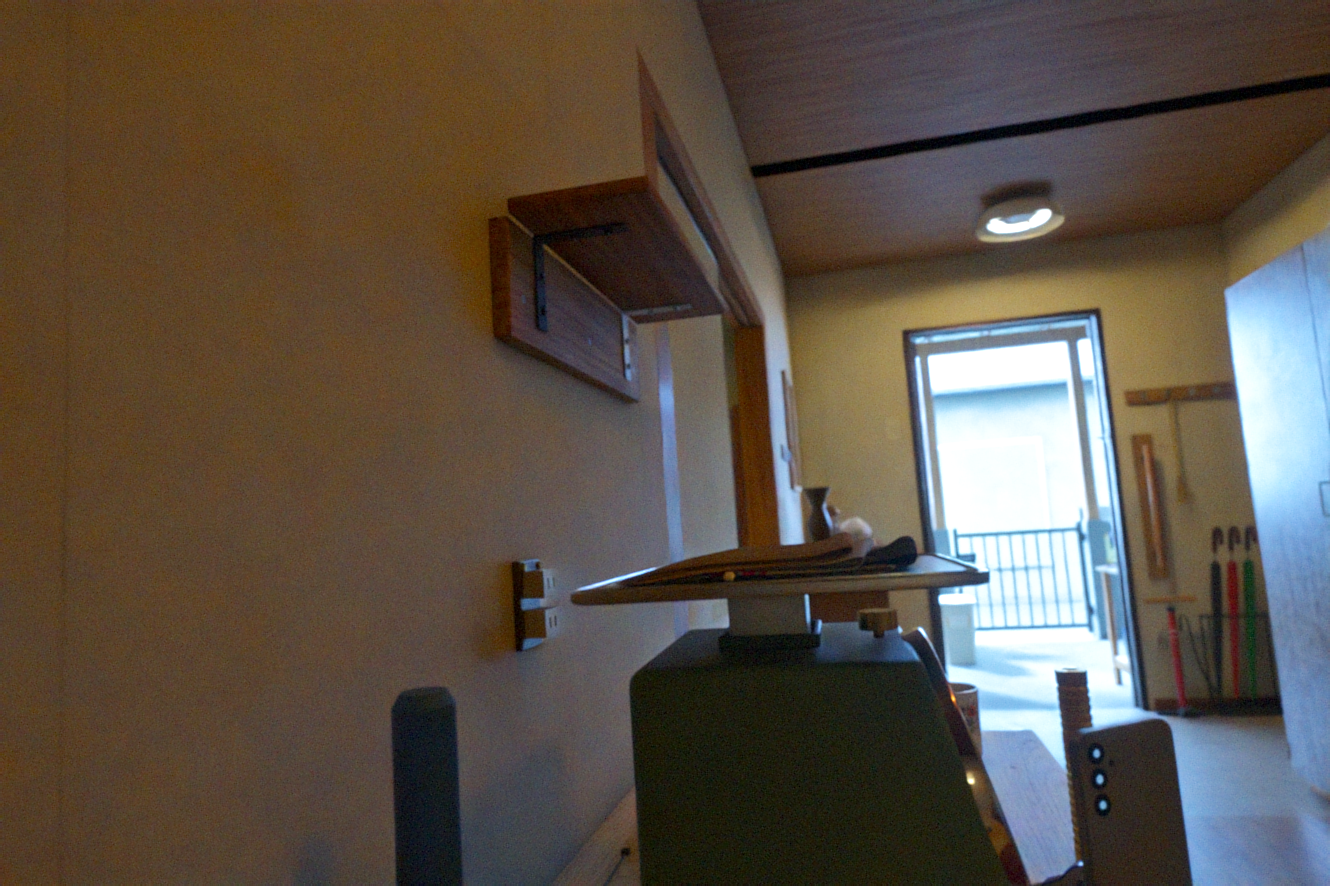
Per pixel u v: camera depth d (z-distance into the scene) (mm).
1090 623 6468
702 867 511
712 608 1874
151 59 393
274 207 470
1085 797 491
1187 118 3098
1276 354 2800
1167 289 4328
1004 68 2660
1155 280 4345
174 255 396
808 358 4725
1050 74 2716
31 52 333
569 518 901
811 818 501
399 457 576
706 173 2130
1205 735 3689
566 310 895
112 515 351
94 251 354
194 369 402
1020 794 885
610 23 1276
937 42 2488
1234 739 3601
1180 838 512
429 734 427
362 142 565
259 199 458
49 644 319
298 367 478
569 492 908
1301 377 2658
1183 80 2812
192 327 403
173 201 398
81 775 327
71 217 344
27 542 314
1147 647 4203
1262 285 2852
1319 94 2977
